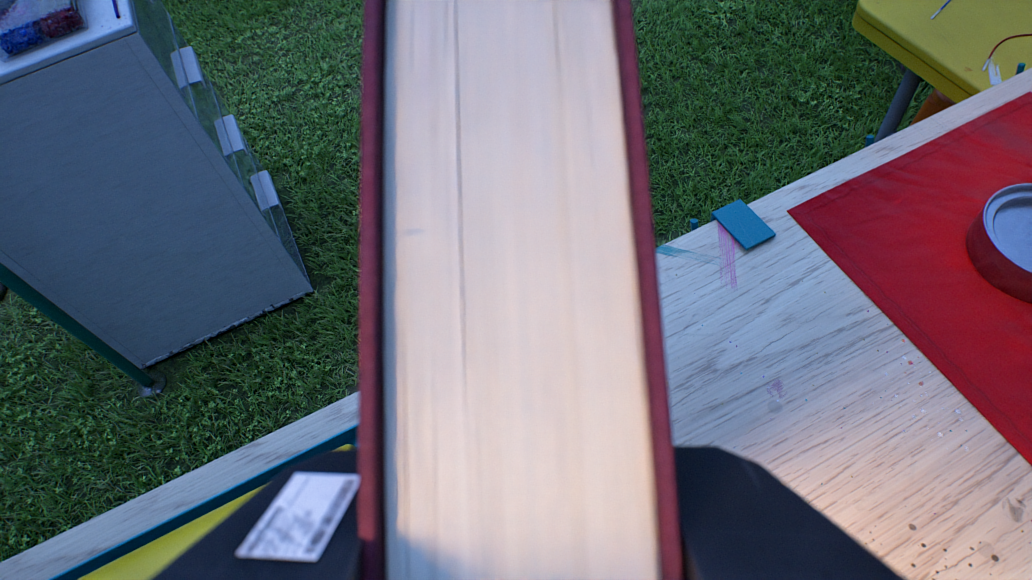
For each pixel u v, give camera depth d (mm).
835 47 1609
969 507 318
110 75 850
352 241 1407
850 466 335
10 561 353
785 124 1488
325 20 1914
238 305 1279
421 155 91
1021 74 479
